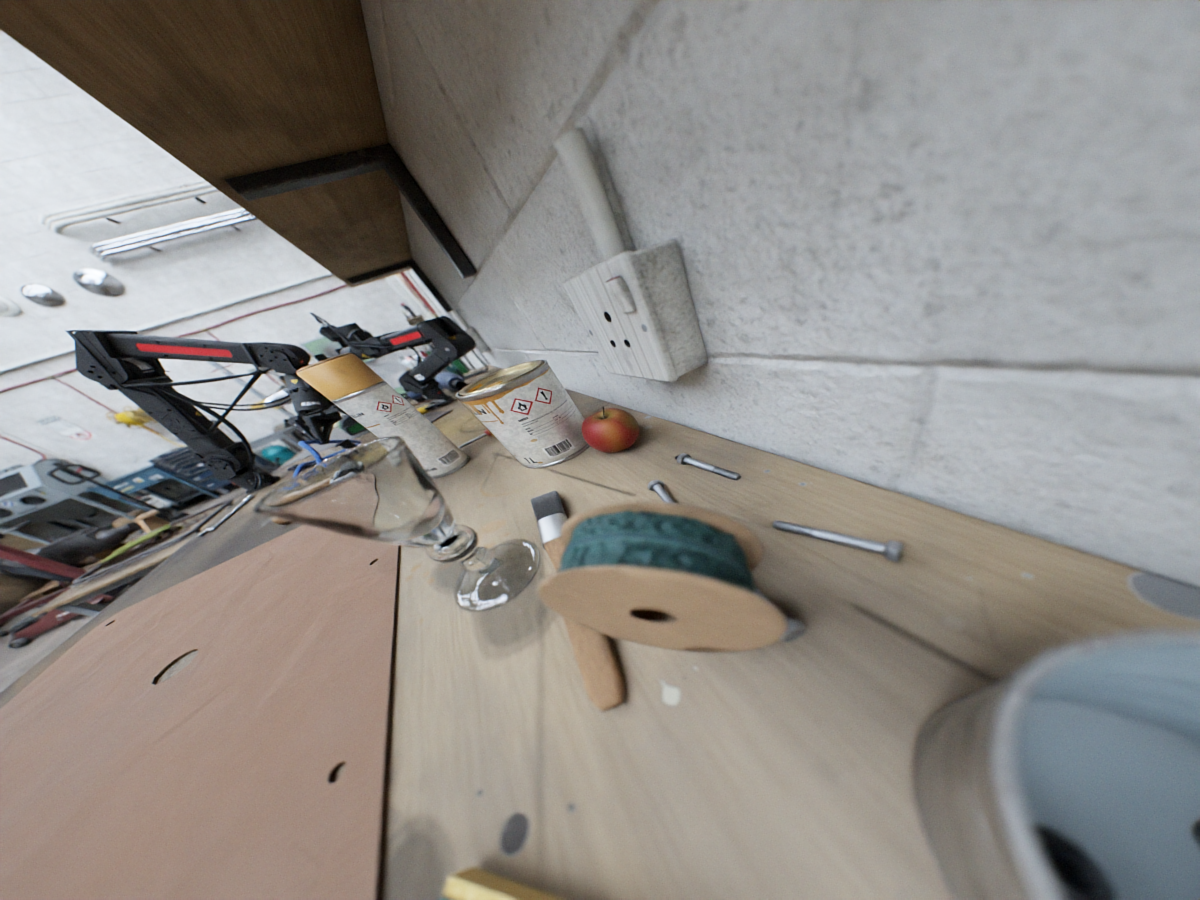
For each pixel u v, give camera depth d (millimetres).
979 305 119
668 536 119
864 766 107
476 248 518
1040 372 121
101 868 152
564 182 248
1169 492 116
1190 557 123
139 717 231
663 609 123
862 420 192
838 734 116
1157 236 85
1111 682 83
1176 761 88
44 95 3041
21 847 174
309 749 170
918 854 90
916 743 107
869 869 91
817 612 152
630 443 337
